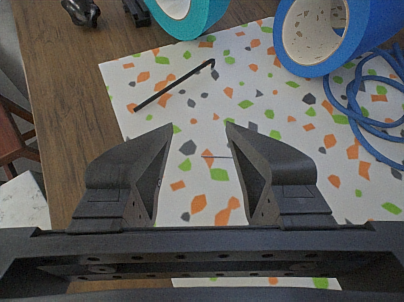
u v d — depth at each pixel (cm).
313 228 6.3
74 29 27.3
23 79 123.4
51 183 19.1
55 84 23.6
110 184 7.4
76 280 8.0
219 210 18.9
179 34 26.6
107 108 22.7
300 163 7.3
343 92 25.6
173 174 20.0
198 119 22.7
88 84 23.9
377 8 16.9
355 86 24.7
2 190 35.6
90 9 25.3
